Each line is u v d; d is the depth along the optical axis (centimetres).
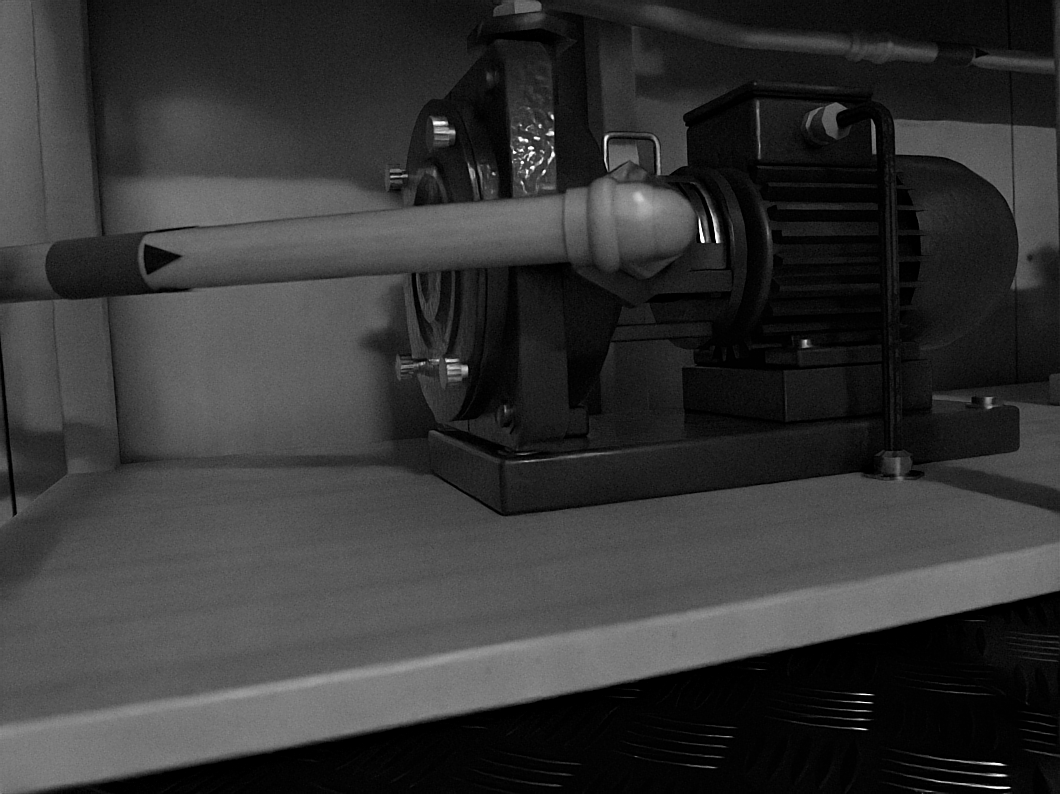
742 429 50.6
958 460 53.9
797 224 52.4
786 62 95.0
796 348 52.6
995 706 44.4
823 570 32.1
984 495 43.3
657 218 34.1
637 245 34.2
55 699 23.4
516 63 41.3
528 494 44.5
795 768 39.5
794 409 52.2
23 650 27.4
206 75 75.5
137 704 23.0
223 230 38.8
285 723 24.1
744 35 81.4
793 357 52.5
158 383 75.5
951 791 36.7
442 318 49.3
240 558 38.4
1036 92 107.5
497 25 49.2
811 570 32.1
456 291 45.6
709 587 30.8
